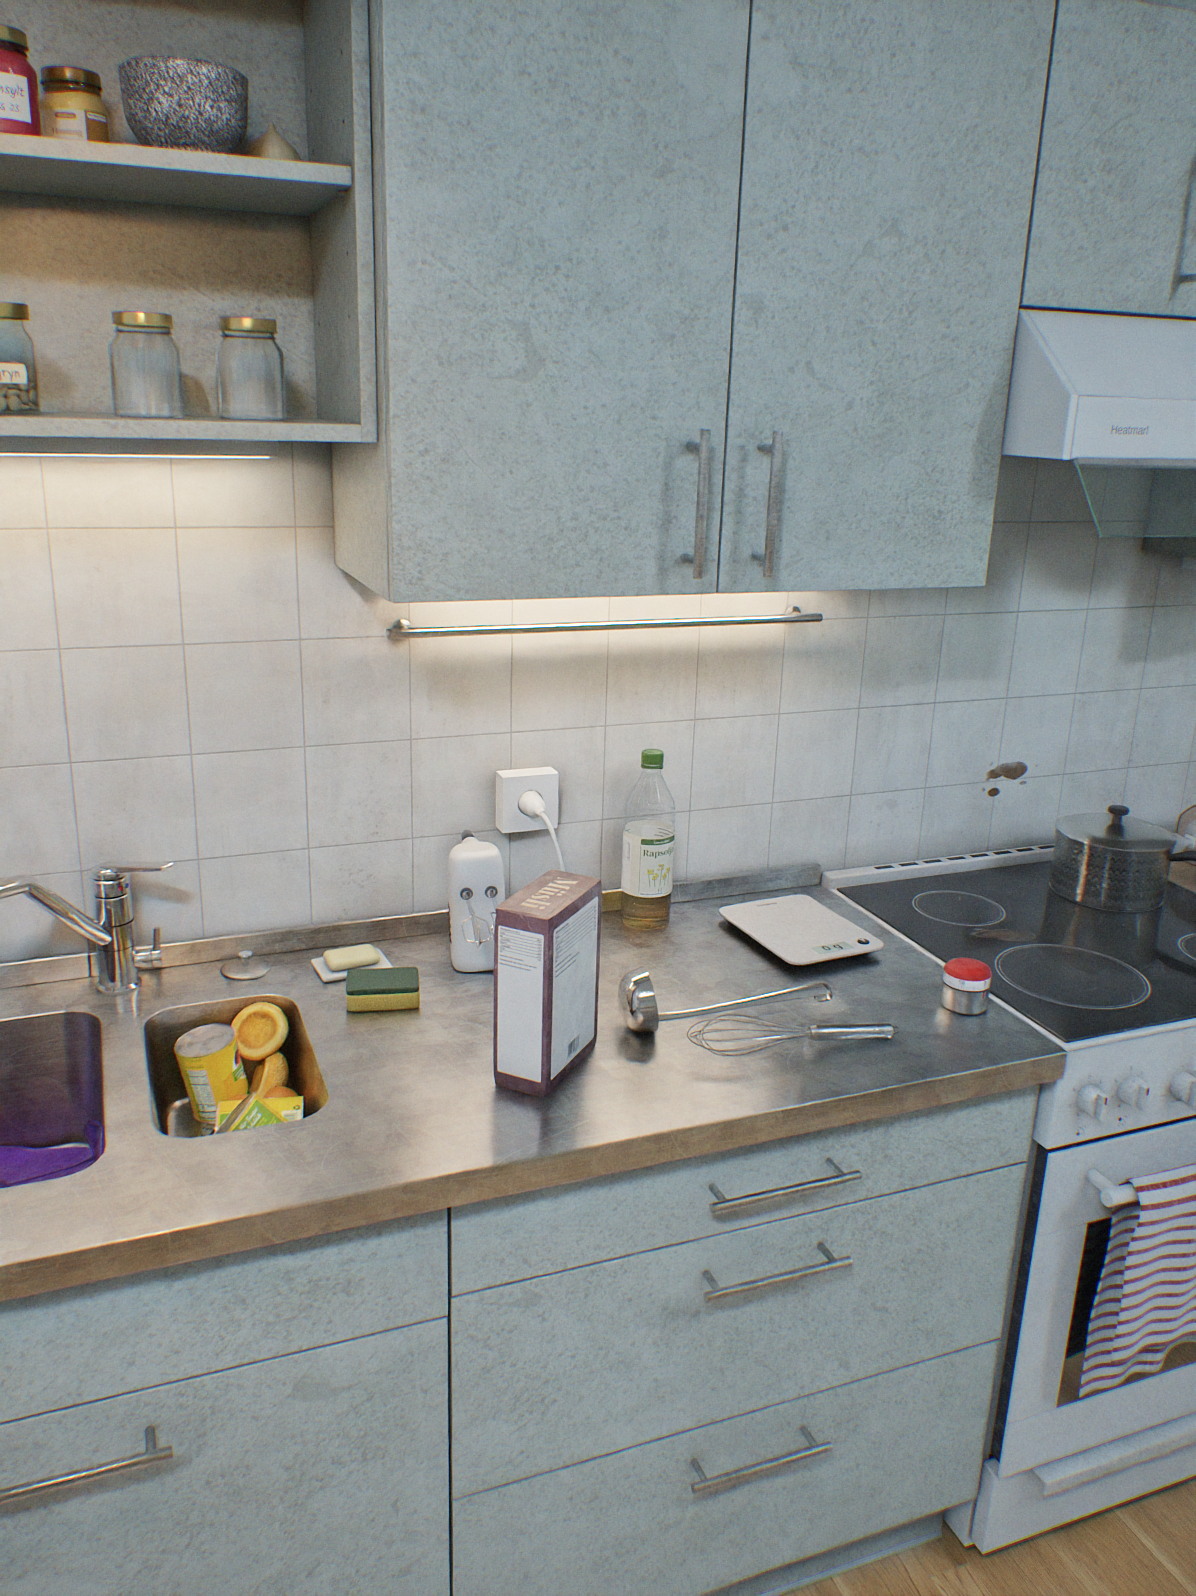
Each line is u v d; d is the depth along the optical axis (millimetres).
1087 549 2139
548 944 1385
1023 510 2067
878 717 2079
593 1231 1437
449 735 1809
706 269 1397
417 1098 1435
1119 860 2007
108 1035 1552
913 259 1487
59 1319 1223
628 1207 1445
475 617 1772
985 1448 1842
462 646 1777
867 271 1470
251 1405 1333
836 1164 1525
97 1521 1304
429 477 1350
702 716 1954
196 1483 1335
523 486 1391
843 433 1519
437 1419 1431
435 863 1858
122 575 1585
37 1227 1196
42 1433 1251
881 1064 1542
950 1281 1687
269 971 1735
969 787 2194
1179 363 1602
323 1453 1386
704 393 1438
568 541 1429
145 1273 1243
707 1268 1518
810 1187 1483
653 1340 1519
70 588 1567
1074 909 2034
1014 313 1559
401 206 1262
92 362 1493
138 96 1269
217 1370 1306
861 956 1844
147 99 1265
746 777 2017
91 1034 1612
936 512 1600
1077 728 2247
